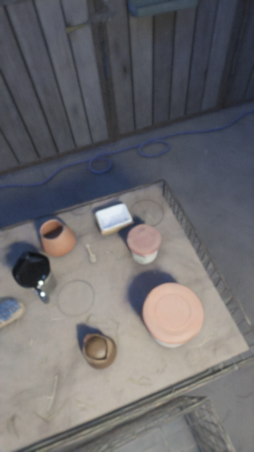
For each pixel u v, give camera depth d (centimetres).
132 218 102.8
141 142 247.6
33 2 147.0
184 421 127.7
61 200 213.0
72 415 68.4
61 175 228.7
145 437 125.0
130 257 93.5
